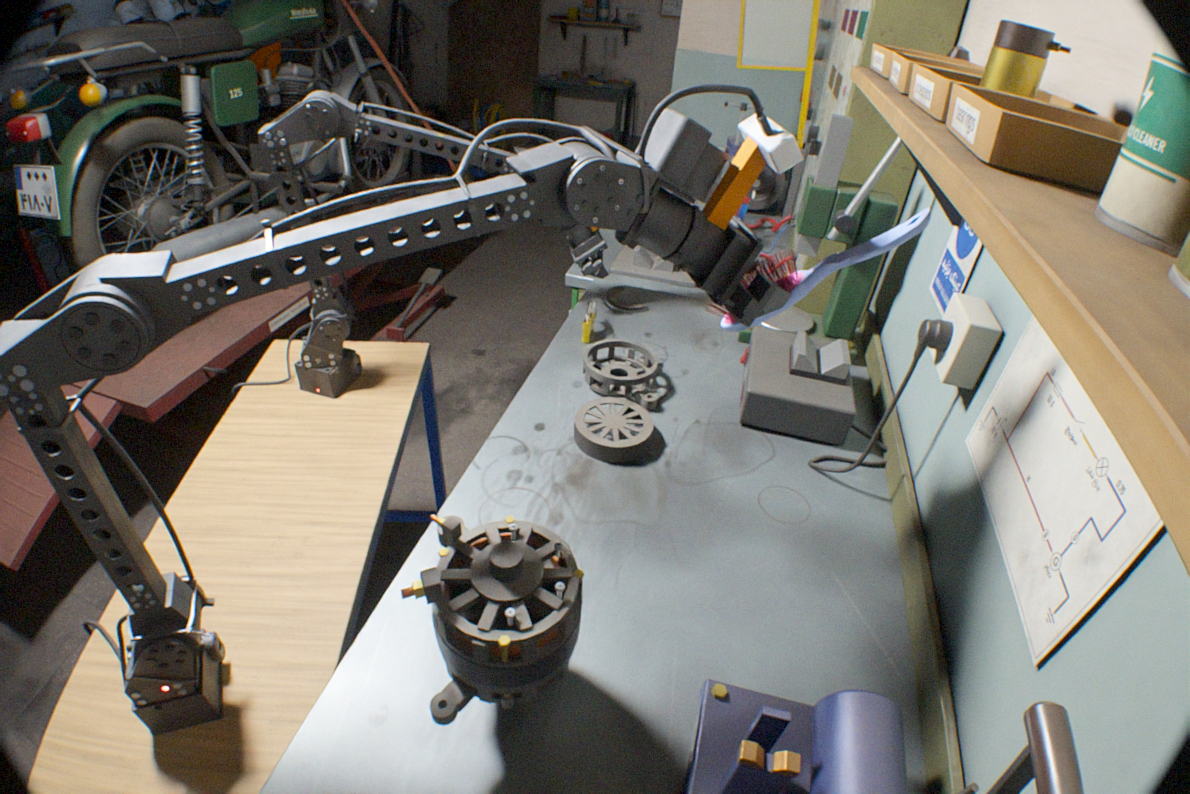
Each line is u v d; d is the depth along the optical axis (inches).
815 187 39.31
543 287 128.57
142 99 57.71
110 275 15.36
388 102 193.94
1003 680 18.89
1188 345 6.54
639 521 30.77
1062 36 22.56
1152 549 13.49
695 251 22.04
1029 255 8.70
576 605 19.70
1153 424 5.32
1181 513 4.66
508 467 33.32
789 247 65.70
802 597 27.62
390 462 42.09
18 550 49.38
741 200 21.58
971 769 19.11
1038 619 17.57
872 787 16.80
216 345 67.56
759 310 21.80
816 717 19.98
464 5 169.56
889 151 35.89
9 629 55.32
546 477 32.89
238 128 73.45
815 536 30.74
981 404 25.80
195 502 37.58
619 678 23.88
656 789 20.47
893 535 31.10
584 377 41.01
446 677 23.36
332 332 44.68
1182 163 8.83
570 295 126.42
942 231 35.37
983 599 21.74
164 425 82.15
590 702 22.99
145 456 78.96
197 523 36.22
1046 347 20.75
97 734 25.04
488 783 20.25
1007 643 19.30
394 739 21.19
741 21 63.62
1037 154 12.59
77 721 25.31
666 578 28.02
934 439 30.44
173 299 16.42
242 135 74.26
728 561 29.08
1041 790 9.33
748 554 29.51
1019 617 19.00
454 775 20.37
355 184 100.24
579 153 19.24
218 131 66.86
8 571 61.14
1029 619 18.07
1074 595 16.07
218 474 39.79
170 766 24.58
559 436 35.77
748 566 28.91
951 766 19.50
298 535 36.27
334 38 84.07
